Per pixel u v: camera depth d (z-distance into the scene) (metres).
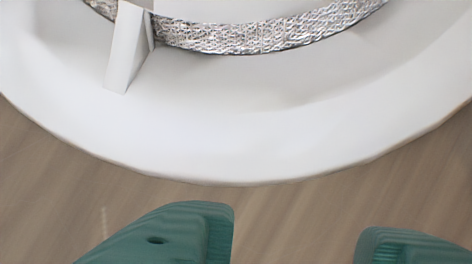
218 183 0.222
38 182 0.242
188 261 0.103
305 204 0.237
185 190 0.239
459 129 0.237
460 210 0.234
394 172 0.237
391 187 0.236
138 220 0.110
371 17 0.221
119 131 0.219
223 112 0.216
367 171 0.237
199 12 0.205
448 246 0.112
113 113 0.219
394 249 0.111
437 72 0.216
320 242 0.235
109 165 0.242
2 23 0.223
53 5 0.226
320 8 0.211
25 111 0.225
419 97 0.216
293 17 0.212
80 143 0.223
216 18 0.206
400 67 0.215
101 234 0.239
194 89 0.219
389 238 0.112
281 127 0.216
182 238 0.107
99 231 0.239
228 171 0.218
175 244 0.105
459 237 0.233
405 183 0.236
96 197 0.240
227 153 0.217
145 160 0.219
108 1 0.219
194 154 0.218
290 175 0.218
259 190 0.238
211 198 0.239
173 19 0.214
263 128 0.216
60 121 0.222
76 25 0.225
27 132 0.244
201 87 0.219
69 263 0.238
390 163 0.237
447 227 0.233
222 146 0.217
